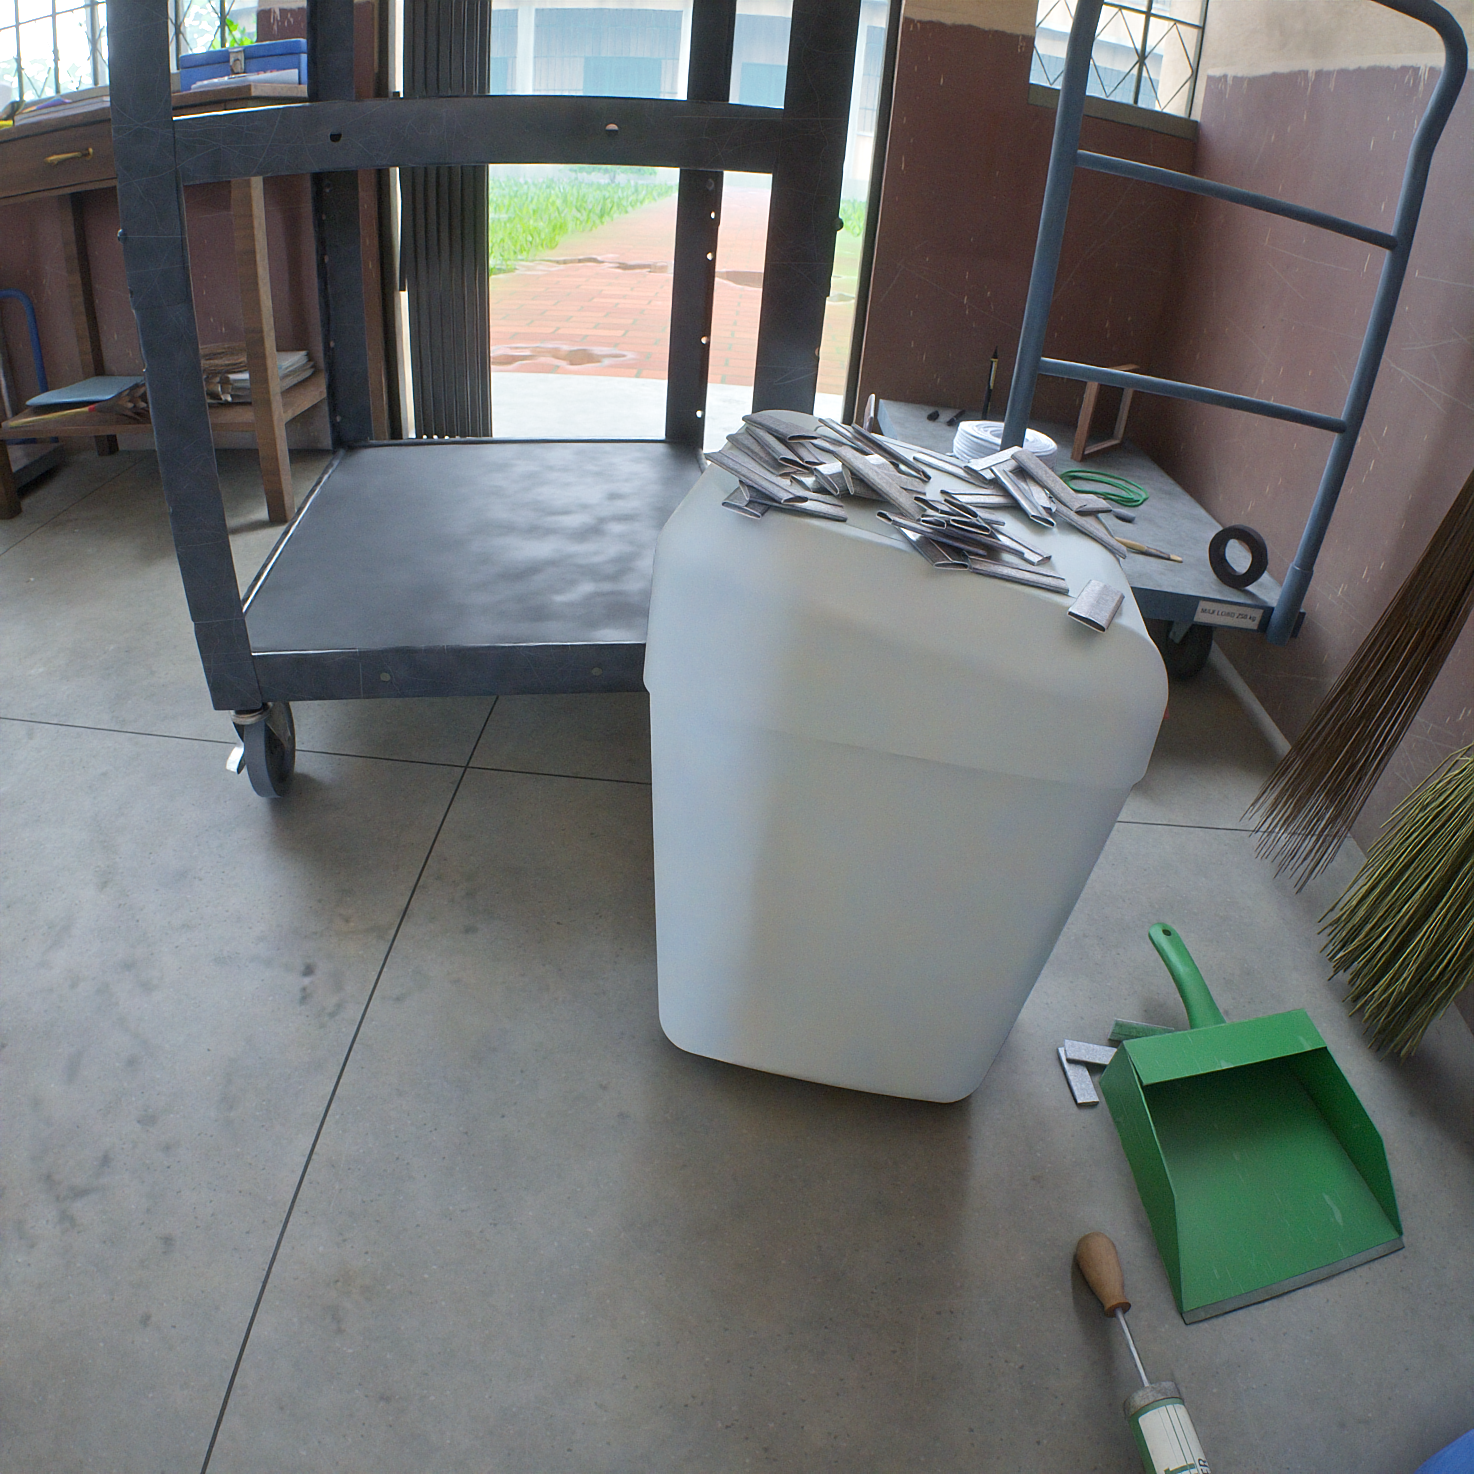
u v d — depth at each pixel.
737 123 0.616
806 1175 0.653
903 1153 0.672
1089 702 0.463
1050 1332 0.550
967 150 1.512
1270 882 0.951
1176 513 1.379
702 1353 0.536
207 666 0.807
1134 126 1.451
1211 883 0.946
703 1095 0.708
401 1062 0.706
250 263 1.300
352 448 1.330
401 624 0.894
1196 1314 0.553
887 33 1.427
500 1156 0.647
